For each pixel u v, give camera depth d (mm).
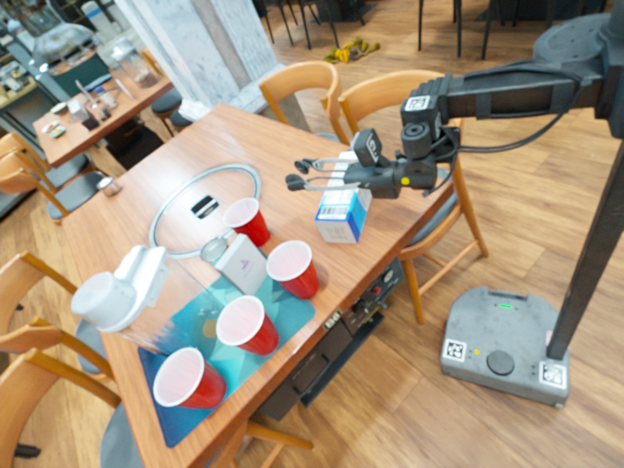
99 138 1957
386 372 1283
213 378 603
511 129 1858
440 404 1158
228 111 1481
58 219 2114
